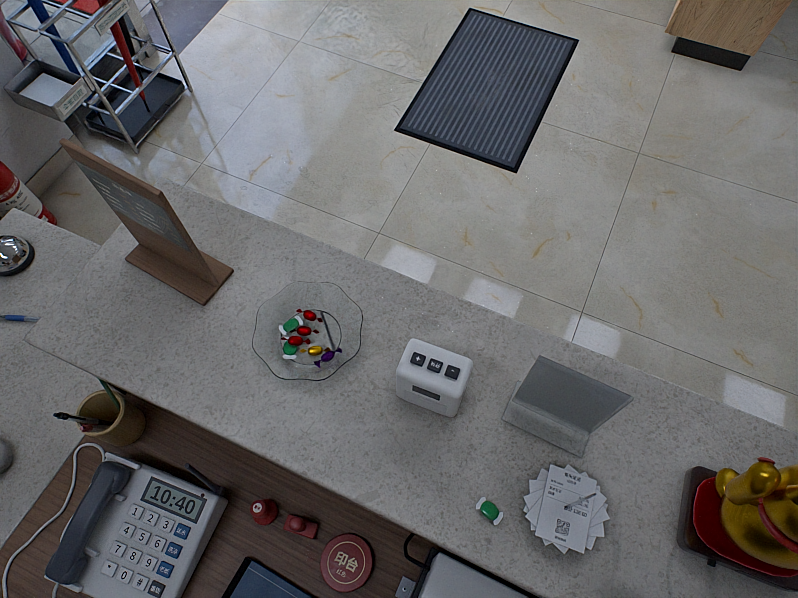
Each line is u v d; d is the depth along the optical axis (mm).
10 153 2027
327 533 902
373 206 2178
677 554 662
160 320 798
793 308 1978
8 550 894
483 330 792
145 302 811
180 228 679
